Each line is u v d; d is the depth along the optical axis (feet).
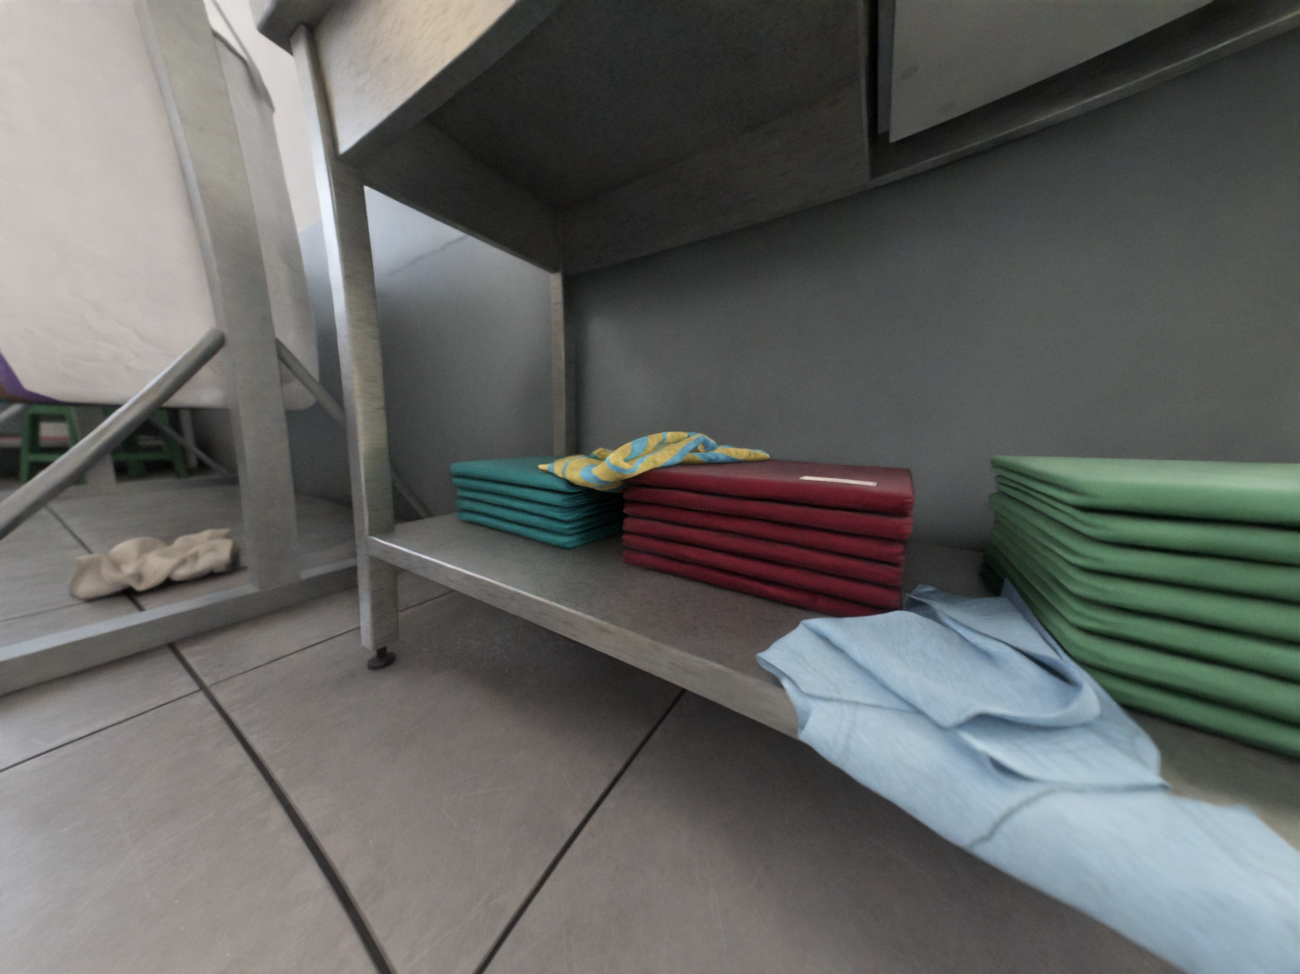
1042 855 0.609
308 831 1.305
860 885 1.153
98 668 2.182
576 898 1.102
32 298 2.541
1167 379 1.554
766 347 2.303
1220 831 0.627
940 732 0.741
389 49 1.441
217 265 2.391
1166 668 0.811
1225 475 0.926
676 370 2.646
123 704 1.909
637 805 1.335
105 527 4.785
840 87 1.861
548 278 3.220
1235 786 0.716
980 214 1.768
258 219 3.042
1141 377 1.581
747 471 1.438
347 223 1.789
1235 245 1.478
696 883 1.135
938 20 1.222
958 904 1.139
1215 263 1.496
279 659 2.157
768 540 1.260
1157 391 1.567
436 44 1.302
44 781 1.577
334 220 1.758
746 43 1.654
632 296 2.786
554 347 2.983
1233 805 0.671
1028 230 1.699
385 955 1.025
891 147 1.775
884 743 0.721
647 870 1.161
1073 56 1.380
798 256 2.167
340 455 5.854
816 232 2.110
